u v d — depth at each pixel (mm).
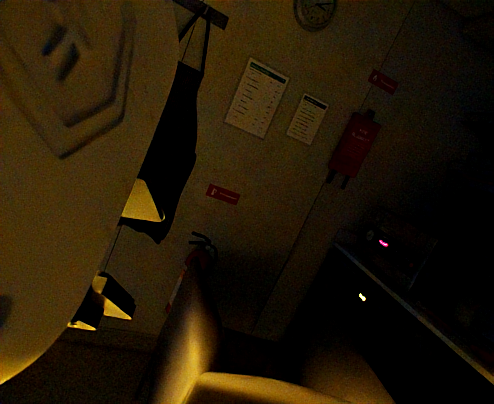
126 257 1675
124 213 160
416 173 1997
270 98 1617
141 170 130
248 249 1851
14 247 50
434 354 1290
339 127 1769
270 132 1674
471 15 1726
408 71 1775
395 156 1920
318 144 1766
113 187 75
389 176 1952
